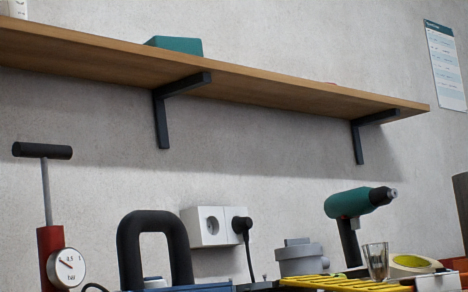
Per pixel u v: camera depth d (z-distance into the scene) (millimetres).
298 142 2054
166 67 1552
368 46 2435
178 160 1711
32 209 1409
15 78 1442
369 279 1659
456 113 2802
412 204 2430
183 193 1701
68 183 1480
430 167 2569
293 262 1405
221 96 1819
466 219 1631
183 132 1741
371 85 2398
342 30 2339
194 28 1843
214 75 1647
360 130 2295
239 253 1794
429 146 2595
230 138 1855
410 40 2655
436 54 2774
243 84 1744
